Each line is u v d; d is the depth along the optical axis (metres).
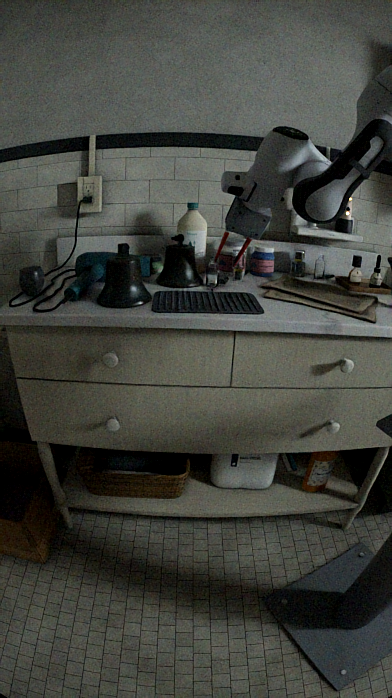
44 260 1.130
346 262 1.116
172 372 0.815
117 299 0.765
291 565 1.040
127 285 0.767
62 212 1.061
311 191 0.564
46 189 1.024
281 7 0.733
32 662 0.613
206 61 0.852
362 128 0.475
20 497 1.159
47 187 1.021
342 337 0.780
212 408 0.859
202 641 0.775
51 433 0.897
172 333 0.774
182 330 0.771
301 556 1.072
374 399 0.857
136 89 0.895
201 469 1.264
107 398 0.846
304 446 0.919
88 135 0.959
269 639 0.773
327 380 0.829
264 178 0.645
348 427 0.895
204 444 0.908
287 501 1.120
